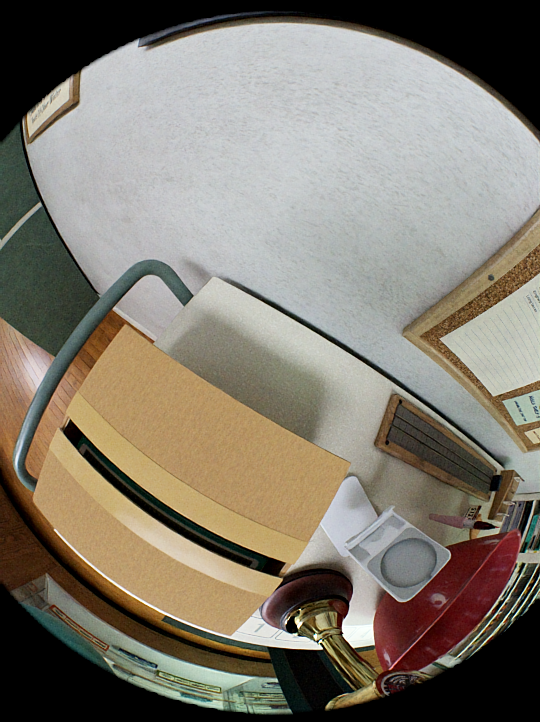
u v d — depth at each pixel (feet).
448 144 0.202
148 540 0.333
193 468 0.422
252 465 0.448
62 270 2.255
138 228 1.069
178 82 0.211
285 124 0.353
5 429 2.094
